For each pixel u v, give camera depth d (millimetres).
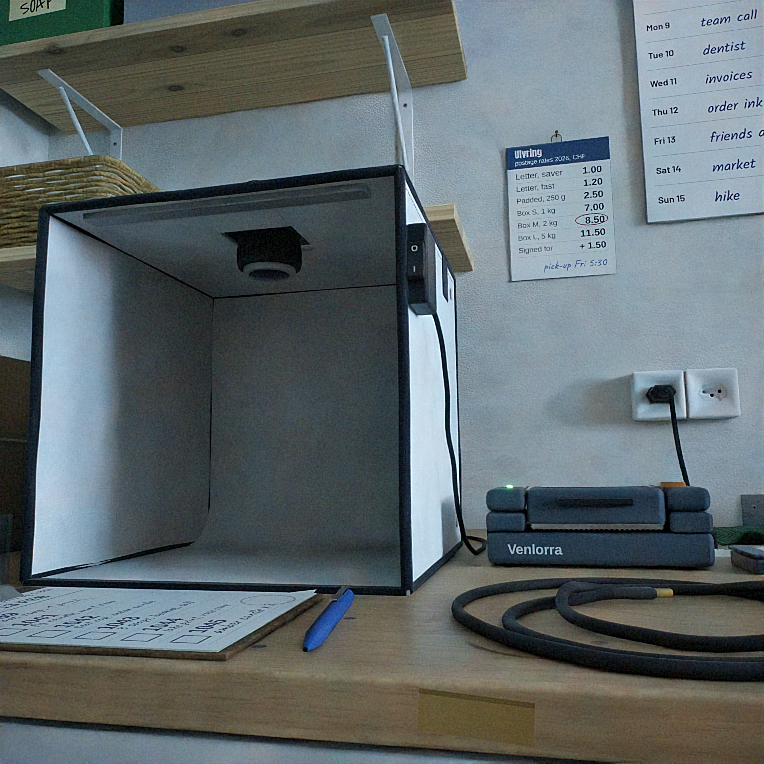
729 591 432
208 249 666
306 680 287
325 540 748
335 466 788
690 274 979
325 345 809
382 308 799
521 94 1068
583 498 569
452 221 836
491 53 1087
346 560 618
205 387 821
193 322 799
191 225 601
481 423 1019
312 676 287
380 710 279
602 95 1039
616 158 1023
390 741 276
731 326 958
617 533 568
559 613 398
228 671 295
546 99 1058
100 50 1000
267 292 828
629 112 1027
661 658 275
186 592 464
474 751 269
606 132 1031
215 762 295
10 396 761
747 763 247
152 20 962
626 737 257
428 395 572
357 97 1130
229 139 1174
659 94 1010
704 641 307
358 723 280
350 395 794
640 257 997
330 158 1127
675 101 1003
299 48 1002
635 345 984
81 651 320
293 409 808
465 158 1075
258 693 291
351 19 940
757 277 958
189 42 985
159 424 719
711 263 974
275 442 808
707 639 307
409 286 494
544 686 267
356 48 1004
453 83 1095
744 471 932
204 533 791
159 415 719
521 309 1026
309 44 993
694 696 254
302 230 618
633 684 265
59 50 999
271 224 602
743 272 963
